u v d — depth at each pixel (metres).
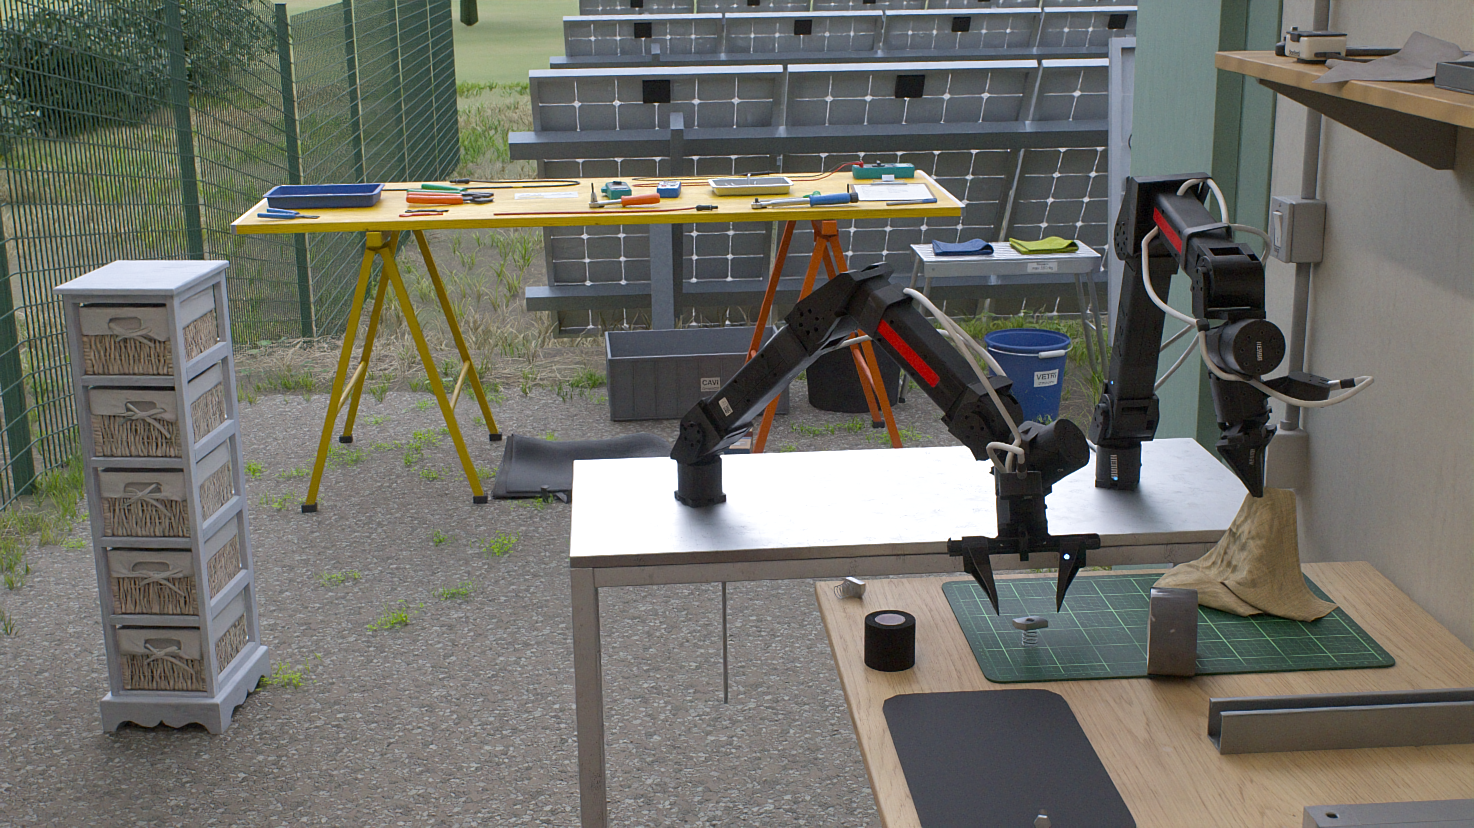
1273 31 2.506
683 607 4.270
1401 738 1.725
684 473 2.376
